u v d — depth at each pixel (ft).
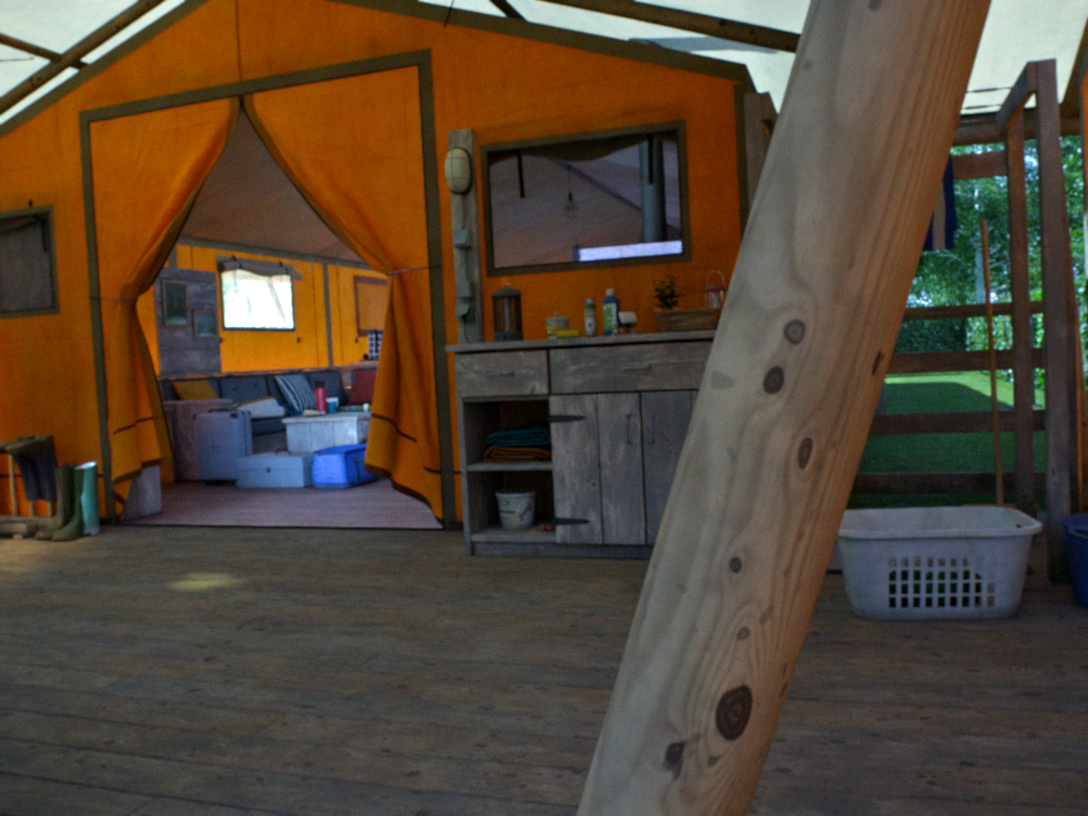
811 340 1.512
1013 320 11.748
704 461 1.611
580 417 12.169
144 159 16.299
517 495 13.055
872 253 1.491
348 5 14.872
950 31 1.450
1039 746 5.961
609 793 1.701
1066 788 5.374
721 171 13.250
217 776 6.179
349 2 14.856
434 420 14.870
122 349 16.306
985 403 35.526
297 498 19.499
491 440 13.010
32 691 8.016
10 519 16.925
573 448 12.234
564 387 12.218
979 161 11.775
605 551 12.370
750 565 1.566
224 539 15.109
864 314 1.511
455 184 13.668
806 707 6.889
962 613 8.772
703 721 1.608
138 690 7.960
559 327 13.179
